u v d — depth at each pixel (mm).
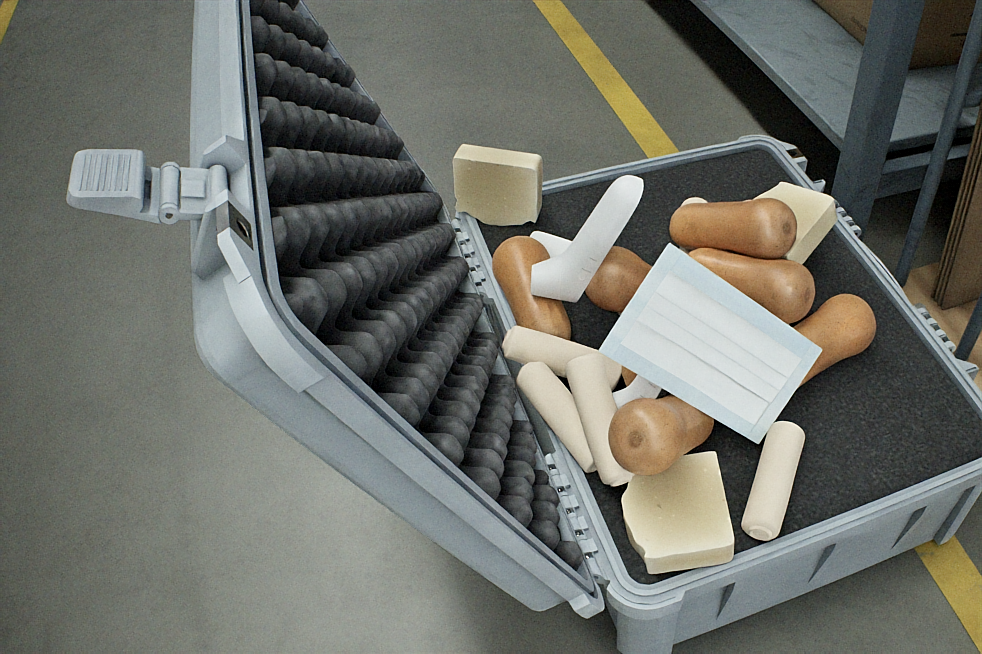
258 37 499
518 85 1388
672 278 656
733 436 759
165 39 1523
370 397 382
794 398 788
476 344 729
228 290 316
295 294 343
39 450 898
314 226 424
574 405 722
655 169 998
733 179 991
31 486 866
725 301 678
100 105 1372
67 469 884
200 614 786
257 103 427
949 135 879
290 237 390
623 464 648
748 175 997
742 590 739
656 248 910
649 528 664
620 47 1477
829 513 711
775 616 814
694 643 795
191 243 374
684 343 680
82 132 1317
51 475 877
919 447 757
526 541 527
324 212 458
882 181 1028
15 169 1254
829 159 1282
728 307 681
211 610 790
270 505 871
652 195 967
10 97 1410
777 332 705
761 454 722
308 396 367
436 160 1251
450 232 844
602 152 1271
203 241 338
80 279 1082
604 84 1393
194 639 769
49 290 1068
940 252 1156
